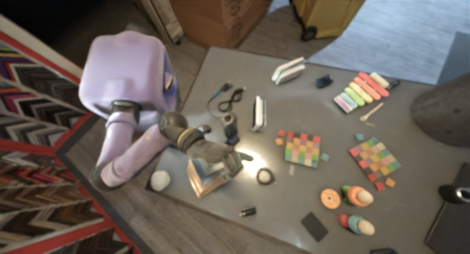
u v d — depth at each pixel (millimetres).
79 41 2496
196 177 756
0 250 789
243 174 757
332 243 634
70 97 1562
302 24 2165
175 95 977
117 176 375
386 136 753
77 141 1884
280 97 877
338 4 1655
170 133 322
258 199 714
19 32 1109
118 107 621
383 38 1959
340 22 1862
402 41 1918
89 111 1788
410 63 1808
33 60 1238
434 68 1758
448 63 1756
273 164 759
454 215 616
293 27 2163
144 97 650
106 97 623
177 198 749
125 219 1537
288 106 854
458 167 681
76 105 1645
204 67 1000
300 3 1911
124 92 625
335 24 1883
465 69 1713
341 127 788
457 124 626
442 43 1855
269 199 710
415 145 727
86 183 1642
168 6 1879
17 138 1390
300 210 683
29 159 1399
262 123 703
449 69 1731
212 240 1407
